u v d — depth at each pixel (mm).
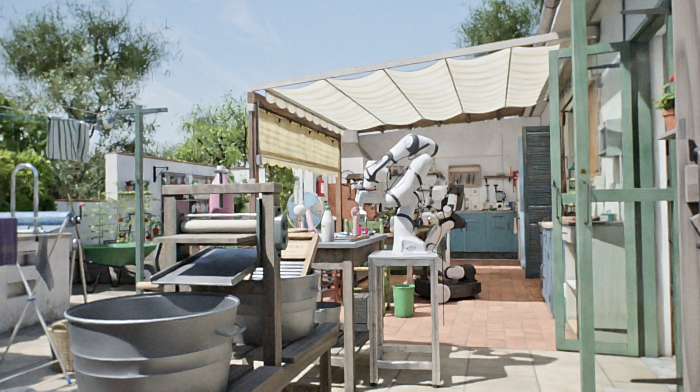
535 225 7359
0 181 6278
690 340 1162
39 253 3005
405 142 3127
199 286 2000
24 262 4873
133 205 8759
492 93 6515
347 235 3654
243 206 11462
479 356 3604
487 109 7568
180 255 2024
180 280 1831
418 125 10992
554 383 3035
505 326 4477
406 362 3008
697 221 1146
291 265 2536
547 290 5054
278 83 5344
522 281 7115
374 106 6576
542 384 3020
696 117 1164
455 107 7344
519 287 6578
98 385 1405
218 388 1546
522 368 3327
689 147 1169
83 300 6105
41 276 3013
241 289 1957
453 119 10570
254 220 1958
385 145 11065
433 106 6984
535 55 5021
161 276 1885
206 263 2021
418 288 5934
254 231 1955
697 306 1158
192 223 2012
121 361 1382
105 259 6631
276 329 1922
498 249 9893
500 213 9898
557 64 3742
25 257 4880
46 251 3031
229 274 1864
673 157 2585
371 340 3035
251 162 5357
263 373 1798
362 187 3566
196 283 1790
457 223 5907
